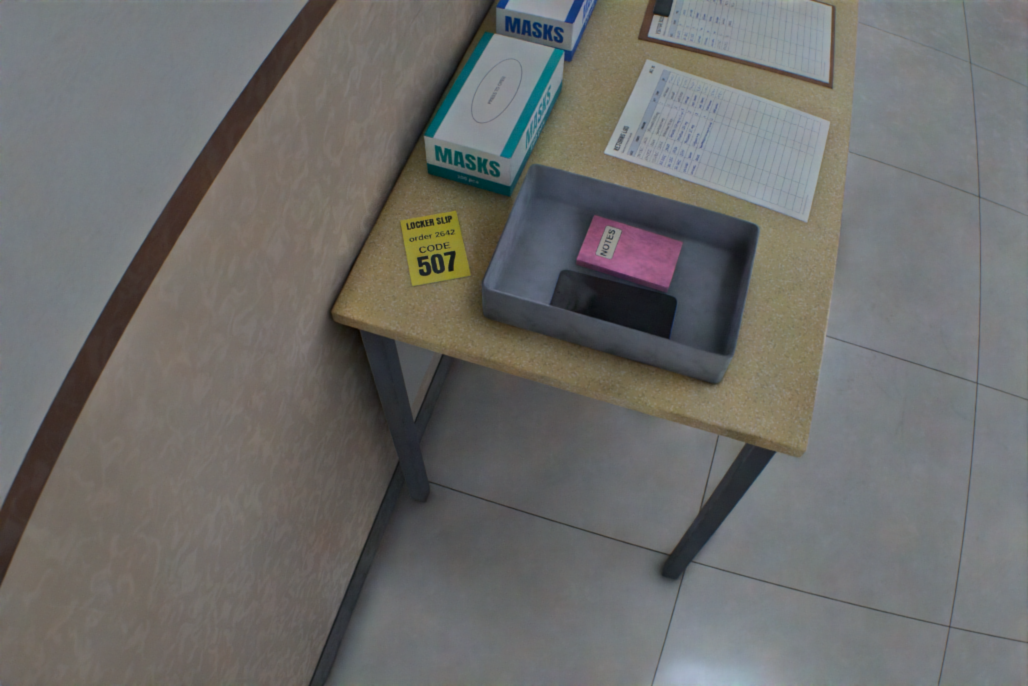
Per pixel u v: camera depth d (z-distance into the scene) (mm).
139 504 718
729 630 1581
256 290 846
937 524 1676
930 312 1931
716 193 1152
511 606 1606
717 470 1742
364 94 965
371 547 1604
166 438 741
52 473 574
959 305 1942
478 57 1164
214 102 661
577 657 1559
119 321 619
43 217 495
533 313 1004
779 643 1565
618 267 1072
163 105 592
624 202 1090
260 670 1155
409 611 1599
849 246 2019
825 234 1122
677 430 1785
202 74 629
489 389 1828
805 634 1572
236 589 997
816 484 1725
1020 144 2223
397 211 1132
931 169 2153
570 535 1676
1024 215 2089
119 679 738
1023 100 2321
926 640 1554
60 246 522
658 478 1734
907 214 2073
